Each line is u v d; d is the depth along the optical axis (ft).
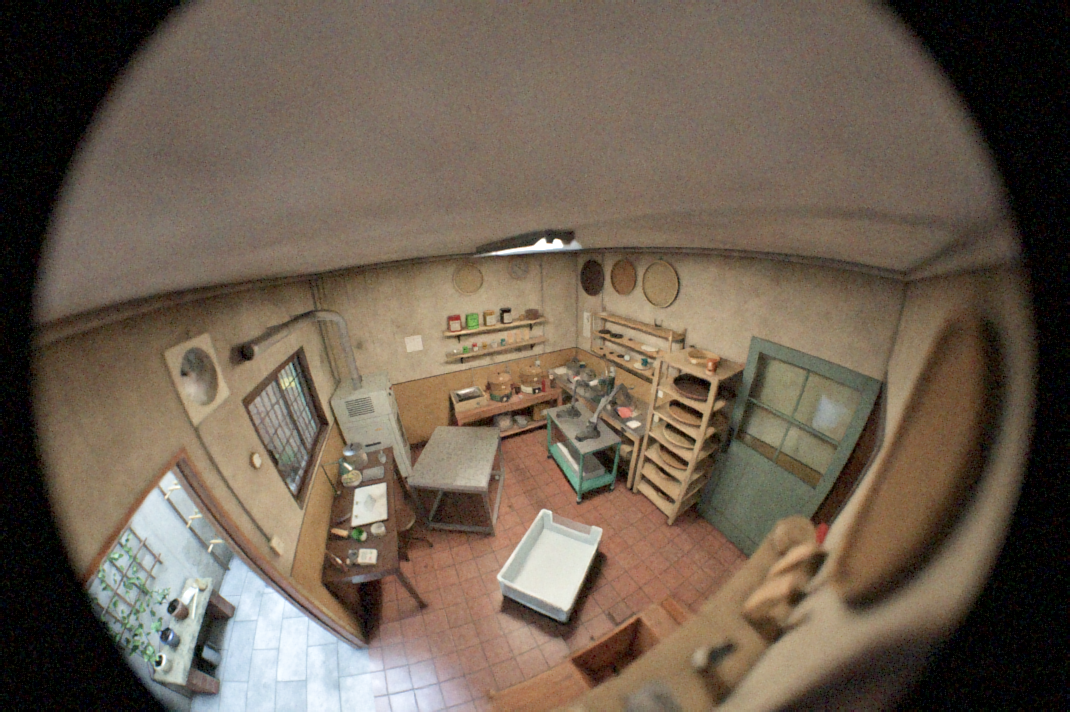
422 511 7.868
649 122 0.582
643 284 9.607
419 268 10.287
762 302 5.812
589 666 2.483
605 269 11.463
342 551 4.928
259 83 0.215
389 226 2.096
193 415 2.208
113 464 0.831
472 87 0.430
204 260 1.234
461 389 12.772
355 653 4.066
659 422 9.403
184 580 3.047
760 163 0.696
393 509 6.367
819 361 4.288
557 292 13.349
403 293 10.323
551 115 0.582
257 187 0.609
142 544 2.213
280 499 3.927
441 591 6.206
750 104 0.382
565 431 9.493
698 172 0.943
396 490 9.980
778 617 1.219
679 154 0.784
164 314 1.837
